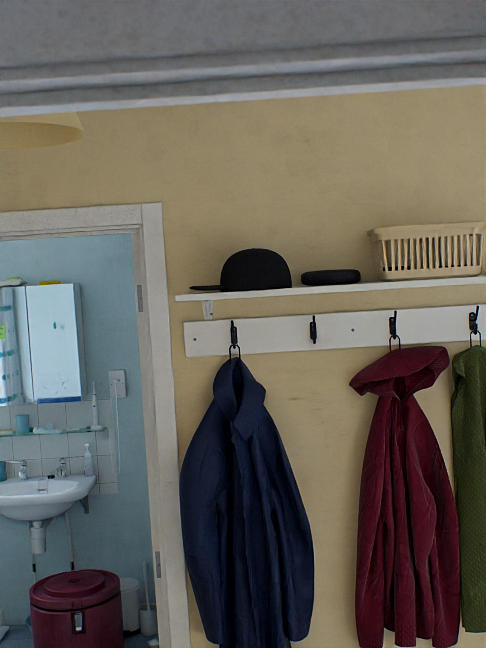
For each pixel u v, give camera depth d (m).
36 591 4.142
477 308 2.325
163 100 0.666
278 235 2.415
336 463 2.451
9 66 0.614
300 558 2.452
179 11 0.602
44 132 1.747
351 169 2.399
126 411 4.679
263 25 0.601
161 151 2.407
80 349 4.570
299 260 2.418
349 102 2.388
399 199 2.402
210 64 0.617
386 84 0.657
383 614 2.397
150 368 2.445
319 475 2.455
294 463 2.454
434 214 2.402
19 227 2.414
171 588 2.470
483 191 2.395
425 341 2.405
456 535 2.383
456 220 2.402
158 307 2.420
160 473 2.449
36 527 4.441
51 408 4.687
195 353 2.420
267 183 2.406
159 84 0.657
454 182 2.396
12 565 4.745
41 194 2.421
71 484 4.541
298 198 2.407
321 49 0.615
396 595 2.360
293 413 2.445
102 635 4.013
